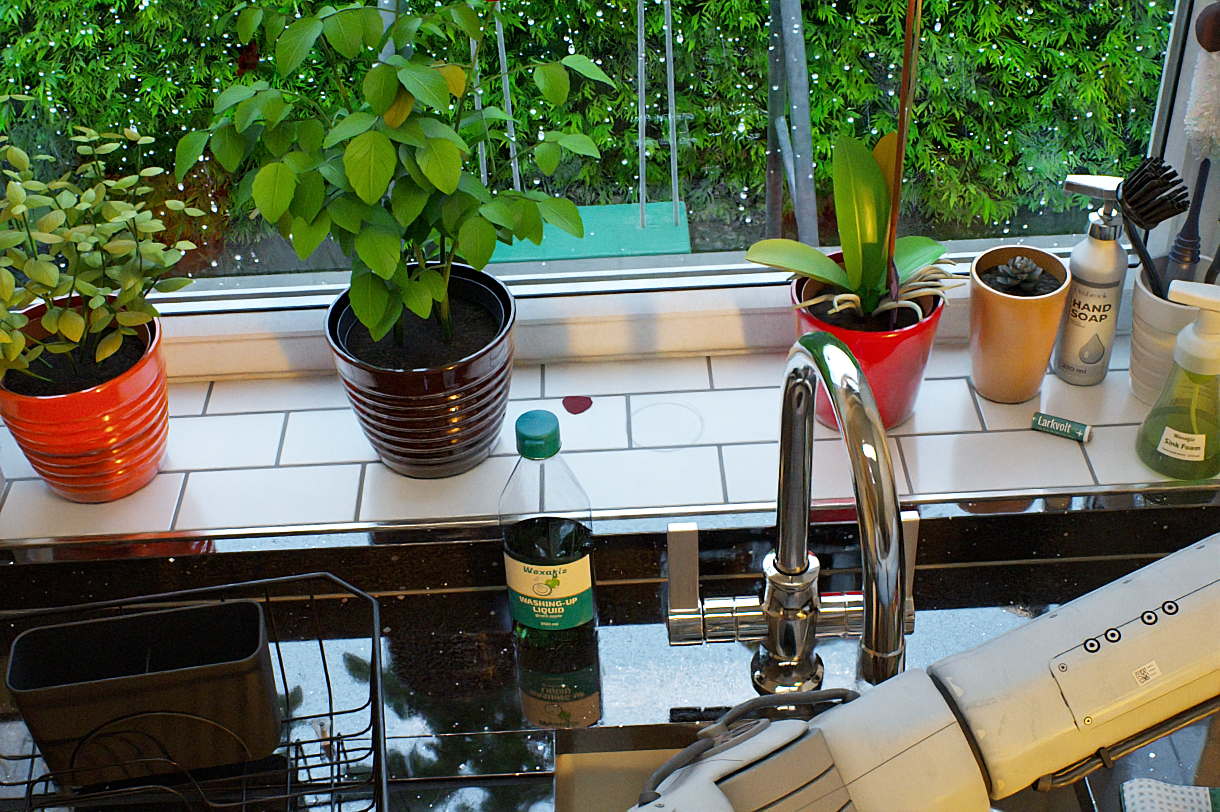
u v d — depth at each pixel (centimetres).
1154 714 82.7
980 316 136.7
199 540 132.4
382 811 100.8
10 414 128.3
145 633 115.5
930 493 132.9
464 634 130.2
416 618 131.9
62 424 128.0
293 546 131.3
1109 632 82.0
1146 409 140.0
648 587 133.5
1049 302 133.6
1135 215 128.7
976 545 132.7
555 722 122.6
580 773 125.8
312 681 126.9
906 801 79.7
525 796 117.3
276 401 146.1
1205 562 83.6
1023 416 140.0
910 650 126.8
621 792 127.4
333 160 118.2
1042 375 140.1
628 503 133.3
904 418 138.9
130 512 135.1
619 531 131.1
